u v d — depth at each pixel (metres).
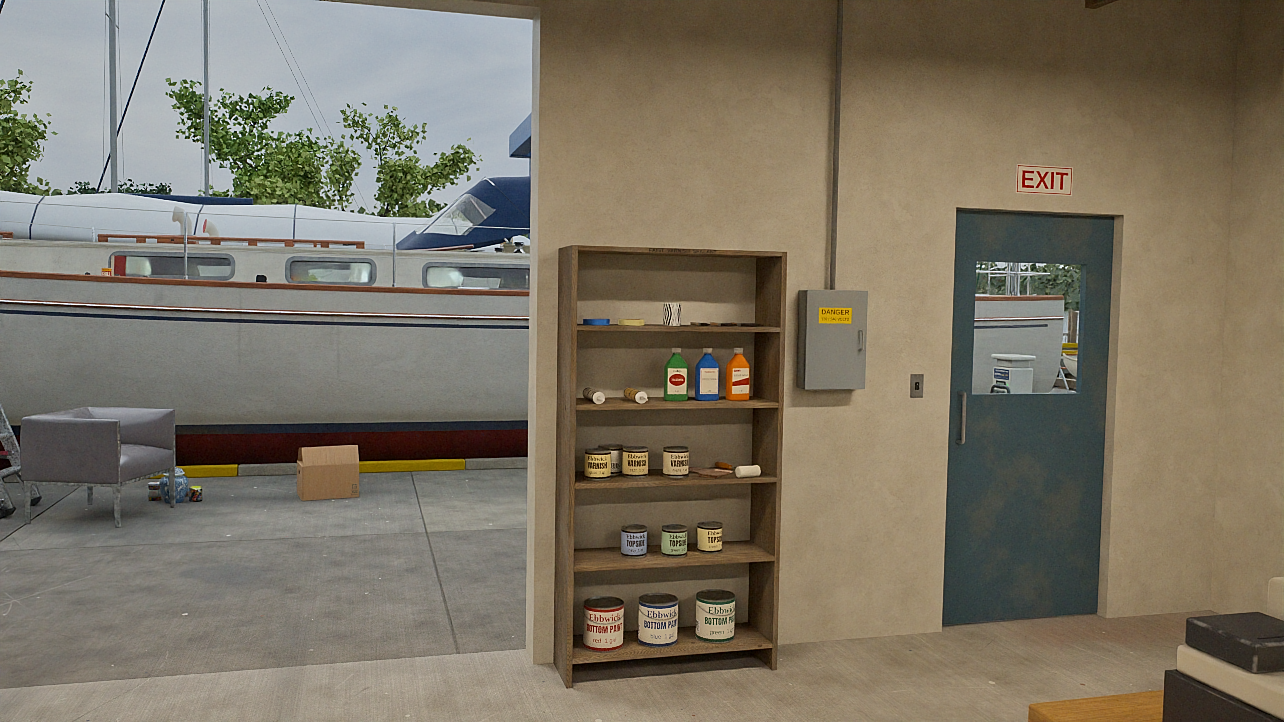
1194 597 5.370
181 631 4.779
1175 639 4.914
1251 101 5.154
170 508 7.448
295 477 8.772
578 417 4.422
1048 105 4.956
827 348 4.611
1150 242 5.162
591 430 4.441
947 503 5.006
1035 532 5.152
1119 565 5.229
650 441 4.516
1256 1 5.126
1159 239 5.176
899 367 4.824
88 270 8.998
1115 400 5.165
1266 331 5.066
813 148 4.641
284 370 8.762
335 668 4.344
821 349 4.604
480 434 9.438
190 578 5.657
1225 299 5.308
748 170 4.563
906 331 4.823
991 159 4.890
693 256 4.488
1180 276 5.224
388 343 8.943
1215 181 5.247
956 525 5.027
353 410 9.010
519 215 10.321
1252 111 5.148
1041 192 4.972
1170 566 5.316
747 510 4.660
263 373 8.728
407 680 4.224
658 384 4.510
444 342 9.070
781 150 4.600
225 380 8.669
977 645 4.778
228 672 4.278
